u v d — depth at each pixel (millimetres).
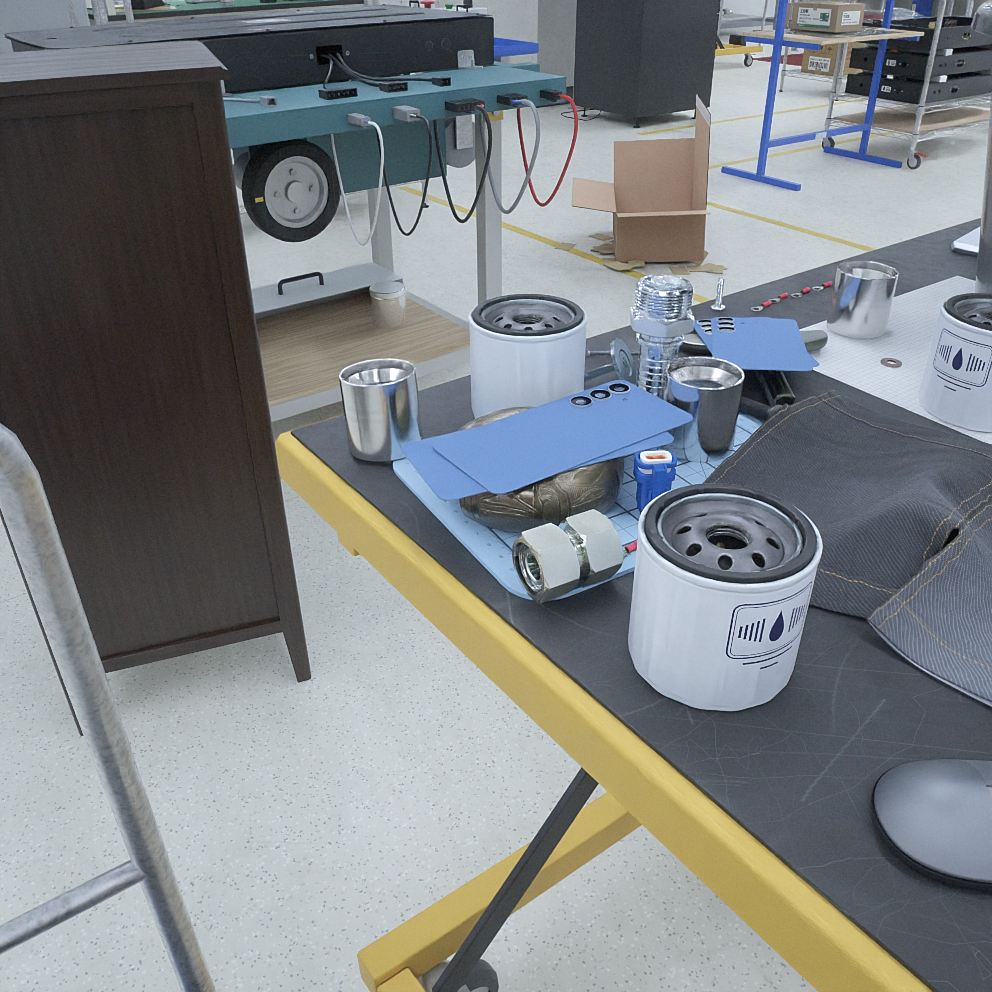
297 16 2022
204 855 1247
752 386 663
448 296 3104
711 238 3660
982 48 5123
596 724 393
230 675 1550
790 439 575
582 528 448
